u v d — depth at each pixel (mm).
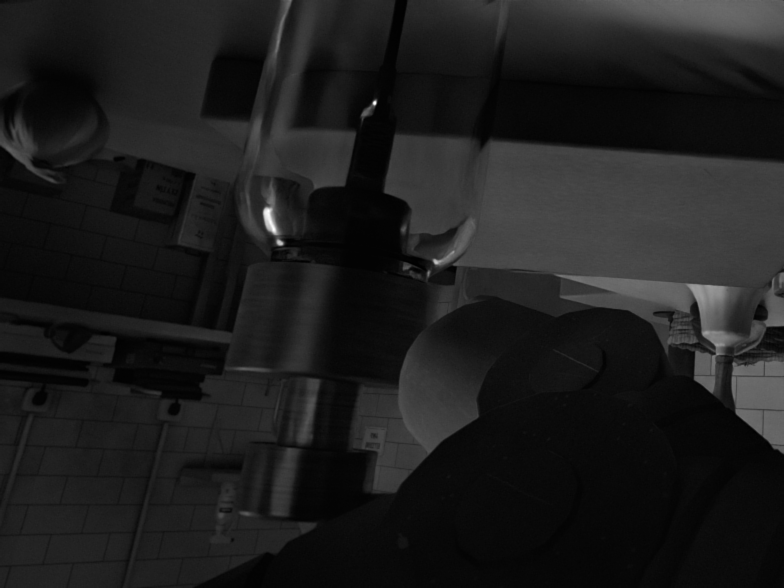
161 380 3023
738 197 425
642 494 63
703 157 371
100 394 3238
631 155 376
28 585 2974
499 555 61
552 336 141
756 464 67
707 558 57
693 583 56
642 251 560
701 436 112
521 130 372
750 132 374
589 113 376
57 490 3084
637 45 338
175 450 3414
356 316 209
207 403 3538
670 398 120
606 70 363
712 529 59
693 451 109
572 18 321
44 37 375
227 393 3608
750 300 756
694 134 373
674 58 347
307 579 65
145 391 2929
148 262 3444
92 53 388
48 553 3034
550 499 65
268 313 207
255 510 201
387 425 3682
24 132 402
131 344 3041
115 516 3214
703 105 378
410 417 150
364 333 209
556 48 347
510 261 625
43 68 411
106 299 3304
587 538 61
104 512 3188
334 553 67
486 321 153
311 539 71
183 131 487
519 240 556
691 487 64
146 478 3317
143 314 3399
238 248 3675
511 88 379
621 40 335
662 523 60
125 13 346
